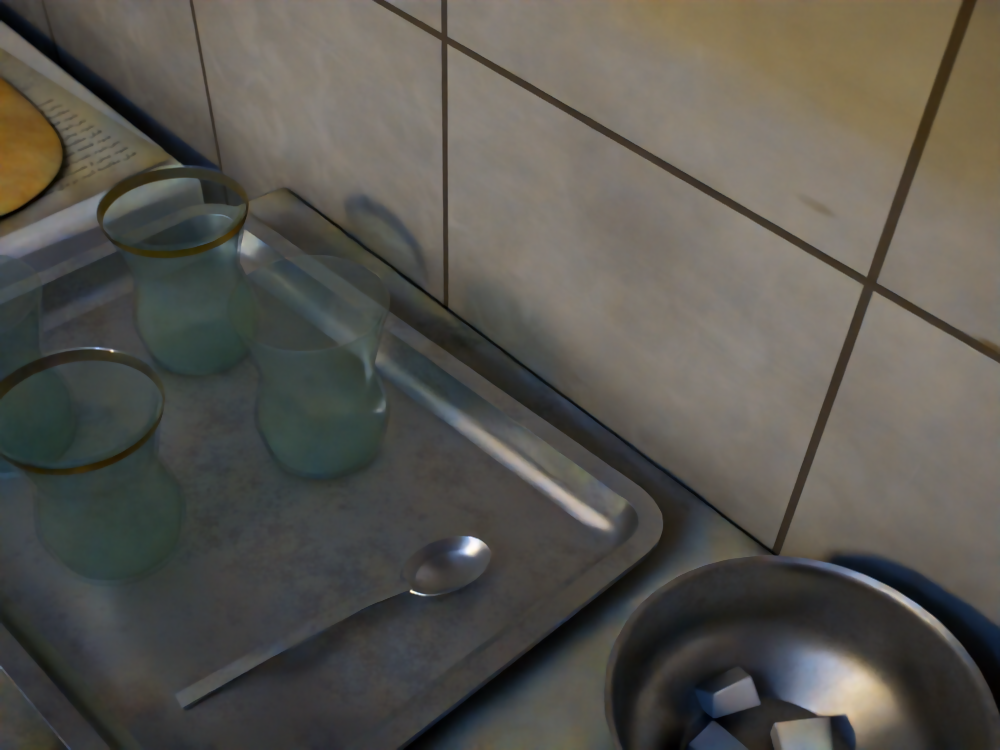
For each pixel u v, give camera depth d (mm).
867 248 368
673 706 408
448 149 515
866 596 398
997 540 389
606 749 417
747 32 361
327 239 617
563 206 474
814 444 433
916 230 351
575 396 539
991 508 384
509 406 505
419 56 497
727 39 368
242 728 417
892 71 330
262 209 634
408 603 455
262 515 484
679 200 421
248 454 507
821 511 449
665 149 414
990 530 389
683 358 465
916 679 396
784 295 406
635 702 399
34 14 815
